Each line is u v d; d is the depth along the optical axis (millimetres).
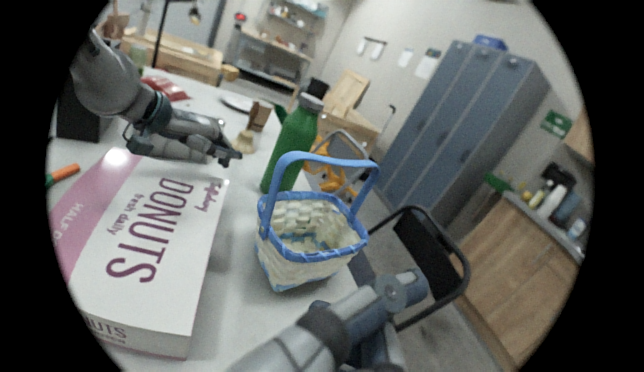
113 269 238
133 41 1798
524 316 1271
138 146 254
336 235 485
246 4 4585
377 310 91
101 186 317
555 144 1718
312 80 4933
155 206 338
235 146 730
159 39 1616
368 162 409
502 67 1784
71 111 413
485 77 1911
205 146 384
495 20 2289
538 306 1215
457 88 2140
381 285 99
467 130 1997
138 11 3934
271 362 63
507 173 2042
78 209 269
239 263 409
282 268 342
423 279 111
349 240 457
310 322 79
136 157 403
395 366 75
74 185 292
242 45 4436
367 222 2218
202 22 4477
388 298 96
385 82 3765
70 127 429
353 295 95
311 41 5427
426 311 675
